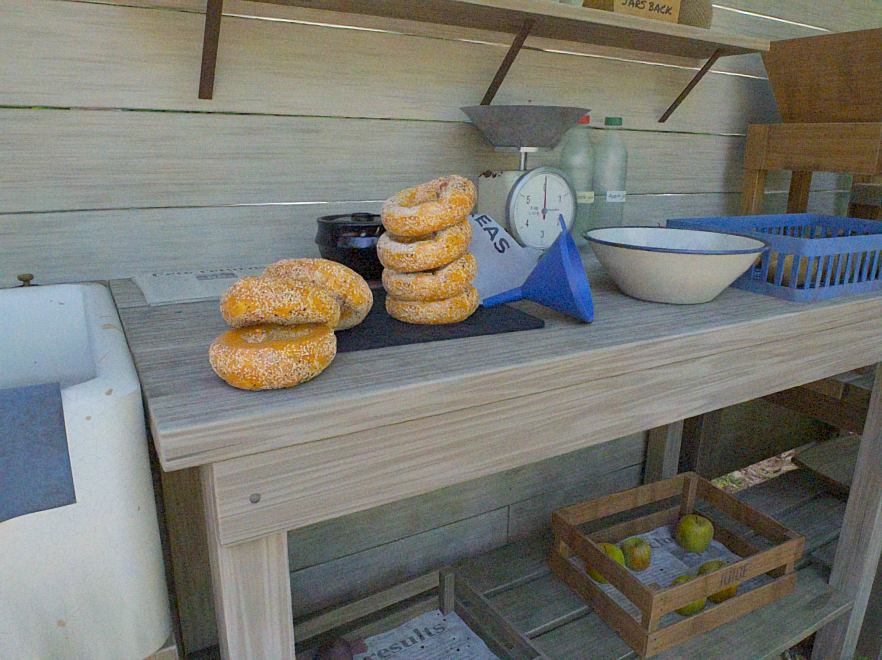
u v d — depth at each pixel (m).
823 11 1.684
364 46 1.088
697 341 0.749
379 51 1.103
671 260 0.807
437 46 1.154
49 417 0.451
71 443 0.463
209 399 0.519
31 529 0.463
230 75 0.993
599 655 1.124
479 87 1.218
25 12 0.842
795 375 0.889
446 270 0.714
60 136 0.900
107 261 0.971
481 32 1.193
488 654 1.110
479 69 1.209
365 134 1.130
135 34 0.914
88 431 0.467
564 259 0.717
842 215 1.972
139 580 0.518
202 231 1.031
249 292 0.562
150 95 0.944
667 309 0.845
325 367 0.565
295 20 1.024
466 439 0.614
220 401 0.516
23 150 0.882
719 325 0.771
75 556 0.484
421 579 1.175
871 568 1.267
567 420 0.678
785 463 2.295
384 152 1.156
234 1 0.970
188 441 0.472
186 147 0.988
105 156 0.935
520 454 0.655
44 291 0.798
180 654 1.198
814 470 1.624
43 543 0.470
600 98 1.372
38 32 0.855
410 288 0.711
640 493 1.430
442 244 0.695
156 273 0.988
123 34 0.906
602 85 1.366
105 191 0.947
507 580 1.322
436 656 1.107
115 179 0.950
